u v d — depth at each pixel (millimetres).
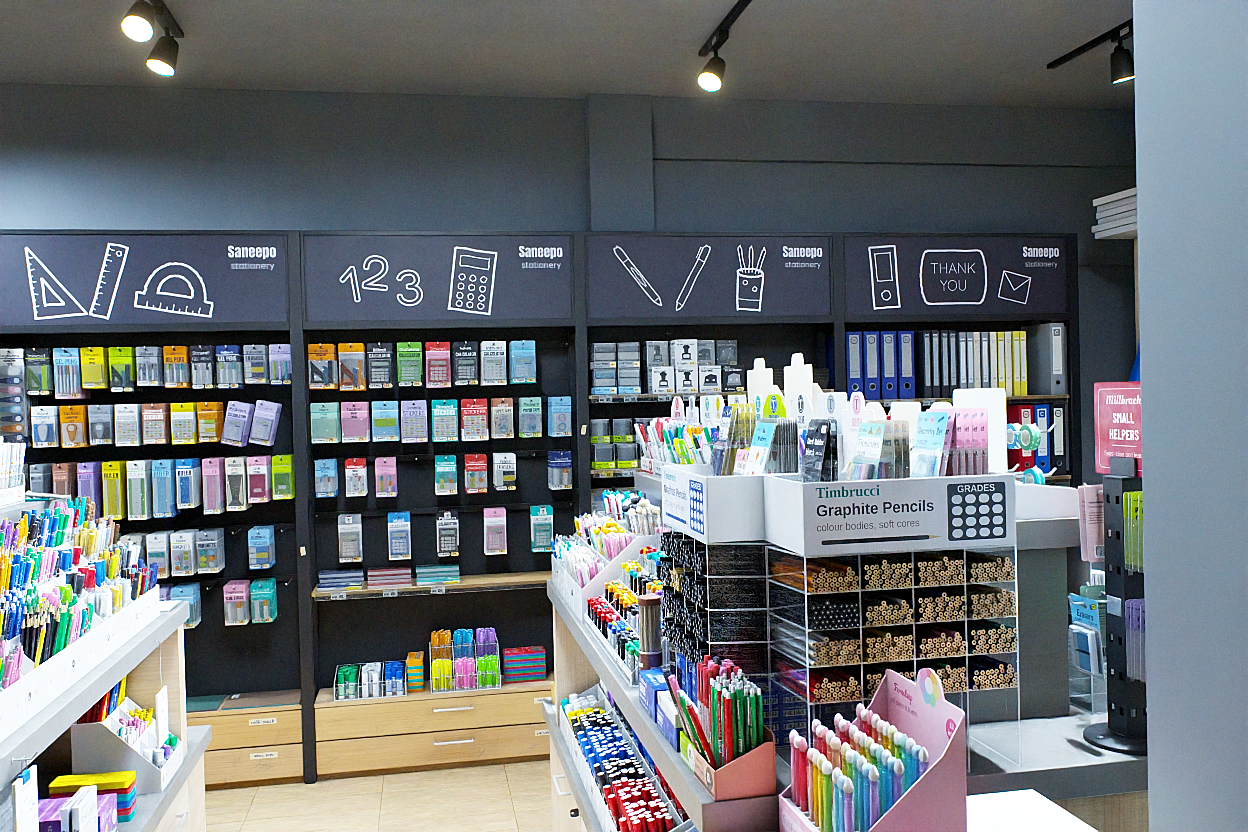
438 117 4794
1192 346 1180
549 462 4675
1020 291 4970
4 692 1834
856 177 5144
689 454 2710
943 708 1326
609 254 4599
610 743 2664
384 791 4271
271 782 4375
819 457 1595
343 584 4444
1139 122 1256
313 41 4049
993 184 5281
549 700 3541
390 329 4656
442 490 4513
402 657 4678
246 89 4637
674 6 3784
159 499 4295
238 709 4327
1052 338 5018
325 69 4390
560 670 3252
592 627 2514
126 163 4547
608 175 4852
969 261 4919
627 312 4616
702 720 1615
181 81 4500
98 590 2463
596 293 4590
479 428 4532
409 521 4507
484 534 4626
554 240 4553
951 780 1277
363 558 4643
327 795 4244
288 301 4344
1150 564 1259
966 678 1540
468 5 3723
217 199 4618
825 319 4783
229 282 4304
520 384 4766
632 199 4874
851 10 3870
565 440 4807
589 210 4878
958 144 5200
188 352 4376
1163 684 1243
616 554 2674
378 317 4417
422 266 4449
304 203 4687
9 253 4149
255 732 4337
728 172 5022
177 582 4471
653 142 4911
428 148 4787
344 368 4432
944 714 1324
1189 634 1198
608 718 2891
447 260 4468
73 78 4421
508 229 4858
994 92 4993
